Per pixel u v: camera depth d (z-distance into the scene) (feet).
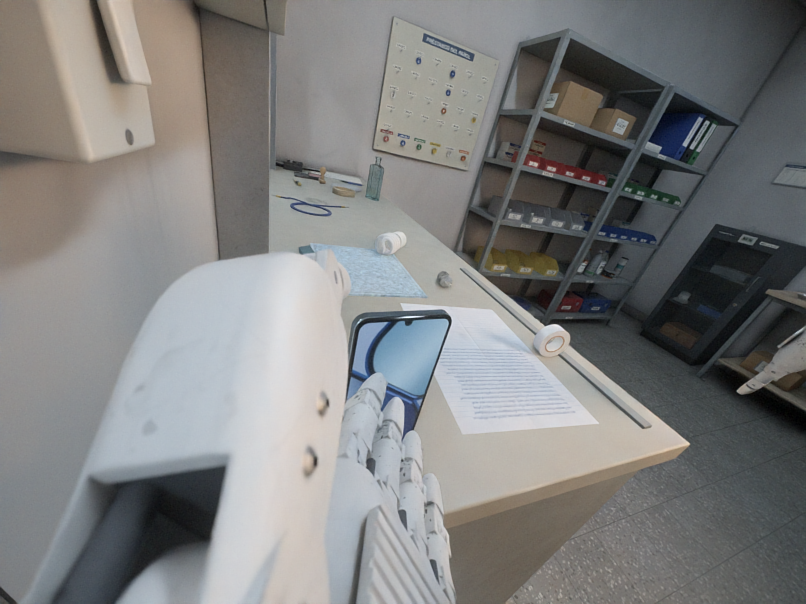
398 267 2.401
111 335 0.589
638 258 11.525
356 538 0.181
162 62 0.824
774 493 5.548
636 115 8.196
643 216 10.385
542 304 9.934
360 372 0.695
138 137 0.455
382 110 6.160
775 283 8.212
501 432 1.160
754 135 9.181
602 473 1.142
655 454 1.248
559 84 6.331
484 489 0.942
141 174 0.708
